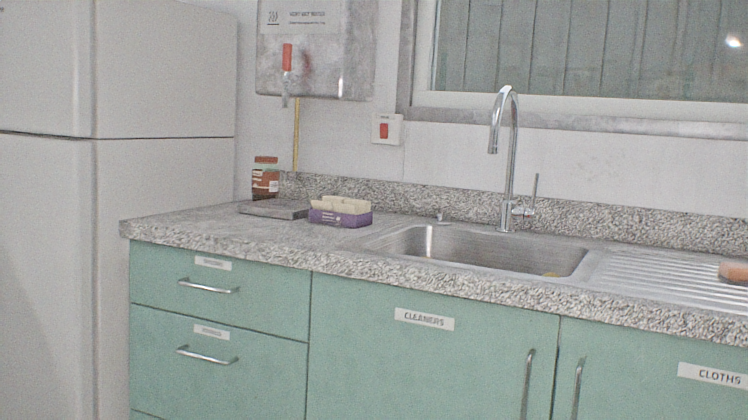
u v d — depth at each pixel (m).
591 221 1.622
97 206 1.580
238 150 2.074
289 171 1.981
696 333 1.010
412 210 1.824
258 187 1.872
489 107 1.736
